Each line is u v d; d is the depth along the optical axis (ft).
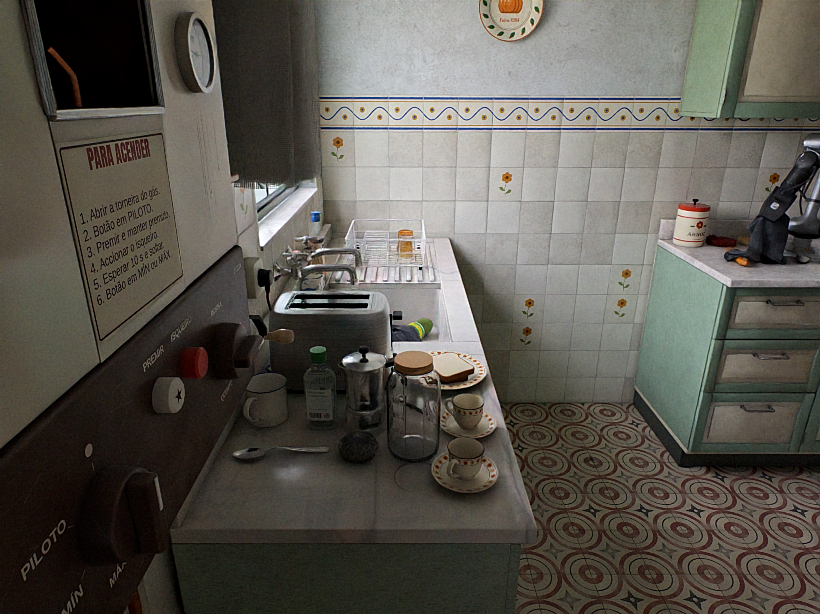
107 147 0.896
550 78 7.592
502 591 2.872
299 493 2.965
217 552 2.774
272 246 5.063
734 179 8.070
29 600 0.695
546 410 9.154
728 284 6.526
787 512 6.918
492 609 2.916
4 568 0.651
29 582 0.695
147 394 1.012
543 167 8.006
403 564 2.805
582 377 9.218
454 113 7.738
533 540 2.752
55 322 0.766
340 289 6.444
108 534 0.795
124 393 0.929
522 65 7.533
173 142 1.154
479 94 7.662
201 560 2.792
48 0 1.263
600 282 8.627
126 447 0.936
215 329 1.374
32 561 0.698
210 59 1.310
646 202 8.185
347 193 8.127
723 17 6.638
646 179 8.068
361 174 8.031
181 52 1.164
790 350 6.915
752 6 6.312
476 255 8.467
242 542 2.752
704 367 7.048
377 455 3.280
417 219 7.658
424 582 2.848
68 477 0.775
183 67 1.180
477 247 8.423
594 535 6.546
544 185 8.093
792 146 7.907
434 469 3.084
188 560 2.792
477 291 8.673
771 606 5.639
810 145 6.813
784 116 6.736
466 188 8.106
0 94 0.661
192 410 1.226
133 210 0.982
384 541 2.752
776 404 7.189
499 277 8.592
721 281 6.671
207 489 2.993
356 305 3.930
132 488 0.828
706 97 7.010
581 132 7.835
